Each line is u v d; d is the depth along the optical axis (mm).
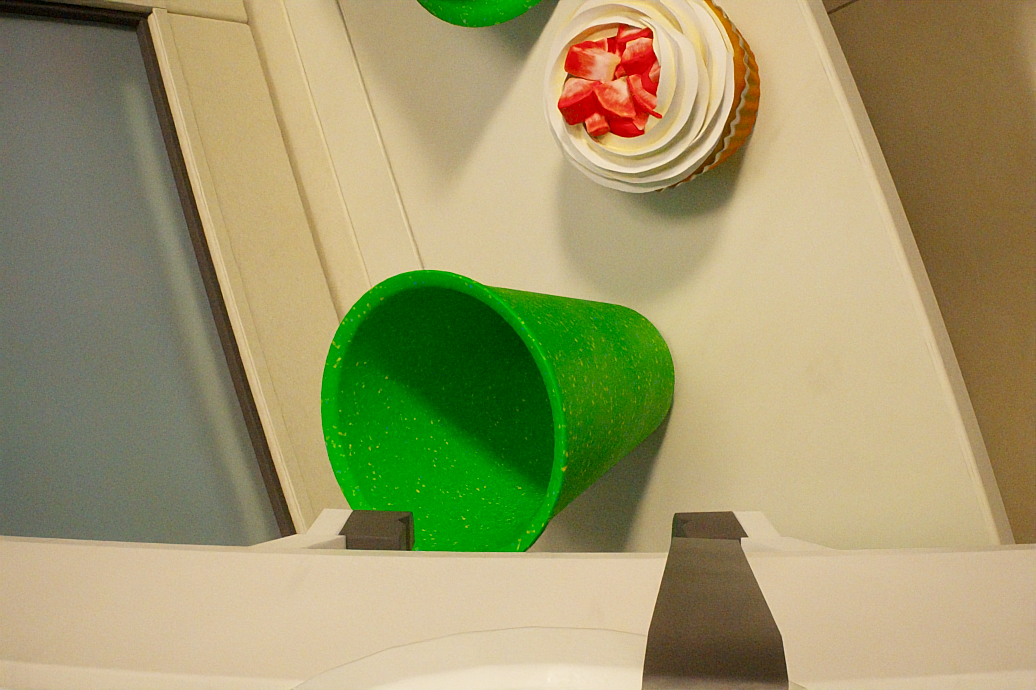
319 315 425
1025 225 905
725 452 352
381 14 410
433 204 406
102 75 380
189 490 358
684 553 105
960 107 923
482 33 385
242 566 111
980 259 931
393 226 419
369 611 100
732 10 331
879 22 954
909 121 951
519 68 378
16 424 312
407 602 102
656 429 365
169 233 386
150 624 94
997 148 910
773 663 56
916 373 313
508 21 378
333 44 425
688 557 101
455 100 395
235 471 377
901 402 317
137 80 394
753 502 348
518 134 381
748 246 338
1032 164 894
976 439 317
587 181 368
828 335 327
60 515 315
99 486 330
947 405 309
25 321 325
